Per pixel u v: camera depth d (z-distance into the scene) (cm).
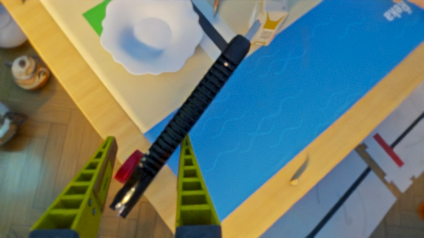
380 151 119.1
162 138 18.0
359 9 55.0
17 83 108.6
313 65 51.4
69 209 14.4
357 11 54.9
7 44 110.9
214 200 44.5
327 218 105.8
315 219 104.7
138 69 46.3
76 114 113.4
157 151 17.7
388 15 55.2
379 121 50.1
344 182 112.5
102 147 18.5
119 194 18.3
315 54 52.0
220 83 18.1
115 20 48.2
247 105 48.7
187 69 49.4
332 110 49.5
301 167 47.1
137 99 47.3
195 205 14.4
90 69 48.2
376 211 111.3
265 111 48.6
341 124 49.4
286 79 50.4
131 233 104.8
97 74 47.8
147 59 47.4
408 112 124.4
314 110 49.3
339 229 105.3
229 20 52.2
